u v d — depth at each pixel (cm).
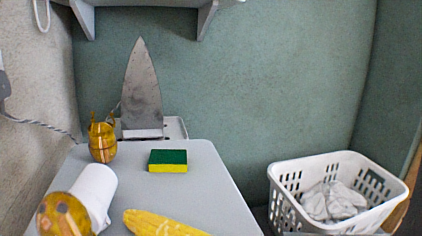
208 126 84.3
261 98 85.9
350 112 101.9
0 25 27.2
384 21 82.7
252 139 91.3
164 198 35.8
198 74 76.8
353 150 106.4
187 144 55.2
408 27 71.0
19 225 29.8
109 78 69.8
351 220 55.5
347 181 99.3
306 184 95.9
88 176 29.1
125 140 60.4
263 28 76.7
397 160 79.2
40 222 16.9
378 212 58.8
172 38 70.7
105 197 28.2
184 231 24.2
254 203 105.1
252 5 73.0
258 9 73.9
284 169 90.0
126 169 42.8
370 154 94.9
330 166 97.7
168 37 70.2
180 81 76.1
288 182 92.5
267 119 89.8
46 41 45.2
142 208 32.9
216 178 42.3
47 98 47.0
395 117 81.1
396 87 80.2
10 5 29.1
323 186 86.0
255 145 92.7
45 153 44.5
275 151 96.7
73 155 45.4
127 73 52.9
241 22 74.2
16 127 33.2
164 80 74.7
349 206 73.3
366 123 98.1
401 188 69.8
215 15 71.4
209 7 55.2
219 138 87.2
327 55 87.1
